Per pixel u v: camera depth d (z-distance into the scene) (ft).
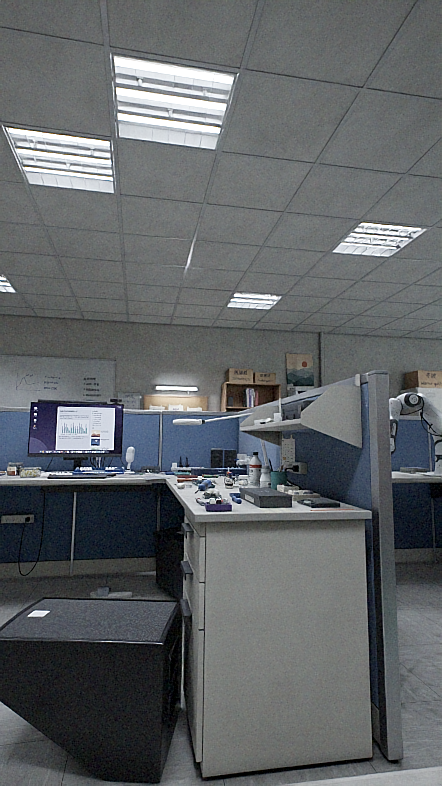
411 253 13.555
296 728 4.559
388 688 4.705
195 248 13.303
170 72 7.209
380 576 4.842
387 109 7.801
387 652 4.744
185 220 11.650
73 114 7.984
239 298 18.391
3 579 10.646
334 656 4.706
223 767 4.397
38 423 10.244
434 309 19.082
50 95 7.568
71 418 10.398
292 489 6.117
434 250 13.345
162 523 11.229
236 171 9.559
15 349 20.346
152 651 4.470
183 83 7.505
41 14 6.176
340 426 5.272
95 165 9.715
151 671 4.450
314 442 6.743
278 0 5.941
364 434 5.273
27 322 20.567
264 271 15.017
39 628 4.808
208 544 4.598
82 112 7.933
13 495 10.689
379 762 4.668
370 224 12.039
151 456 11.358
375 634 4.931
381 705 4.773
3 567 10.490
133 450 10.586
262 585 4.651
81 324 20.990
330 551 4.820
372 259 13.995
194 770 4.517
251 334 22.435
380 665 4.806
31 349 20.469
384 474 4.957
